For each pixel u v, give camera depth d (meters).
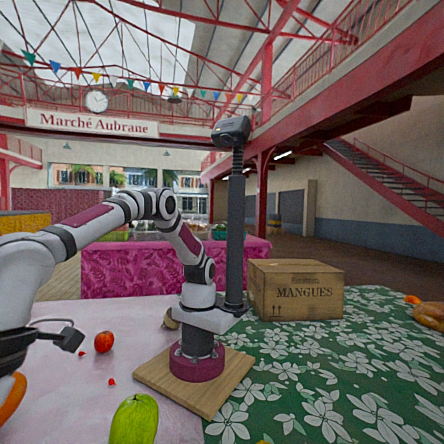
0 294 0.273
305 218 11.750
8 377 0.268
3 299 0.274
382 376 0.808
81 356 0.849
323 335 1.023
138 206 0.459
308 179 11.618
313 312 1.149
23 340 0.276
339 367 0.825
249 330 1.045
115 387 0.711
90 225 0.368
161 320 1.117
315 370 0.802
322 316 1.157
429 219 5.676
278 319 1.128
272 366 0.815
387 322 1.168
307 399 0.686
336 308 1.166
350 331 1.064
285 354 0.883
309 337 1.004
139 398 0.537
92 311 1.194
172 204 0.546
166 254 2.902
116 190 17.926
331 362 0.848
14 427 0.648
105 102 8.899
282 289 1.124
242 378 0.754
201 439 0.571
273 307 1.122
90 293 2.750
